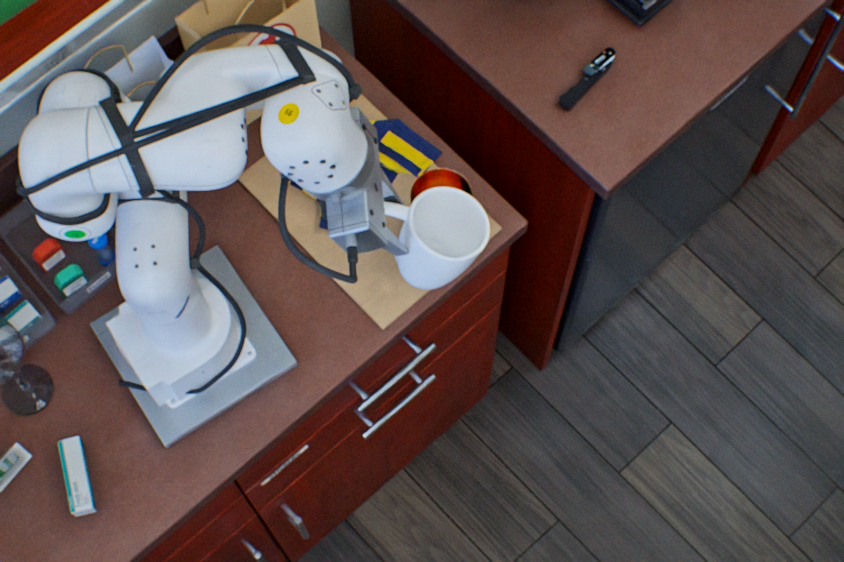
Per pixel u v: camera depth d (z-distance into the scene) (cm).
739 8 178.8
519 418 248.9
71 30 119.8
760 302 257.4
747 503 241.5
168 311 137.4
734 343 254.1
